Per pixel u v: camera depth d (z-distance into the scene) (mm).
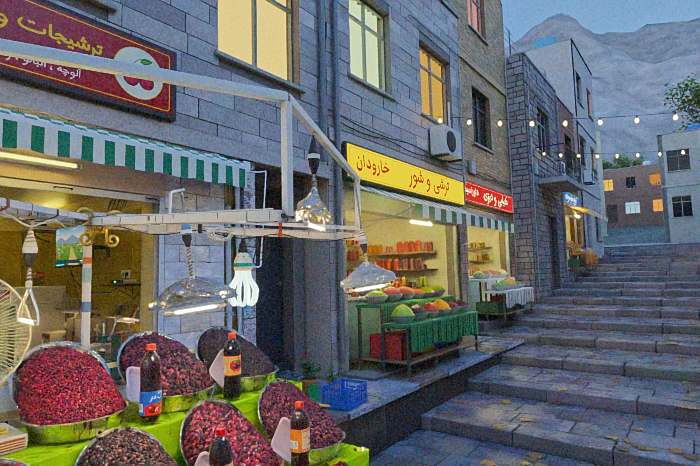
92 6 3714
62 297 5653
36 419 1737
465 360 6738
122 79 3774
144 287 4136
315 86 5875
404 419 5197
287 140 1328
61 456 1643
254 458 1906
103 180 3673
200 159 4162
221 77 4688
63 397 1796
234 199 4875
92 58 1096
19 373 1936
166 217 1691
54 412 1742
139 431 1855
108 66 1112
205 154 4289
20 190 4855
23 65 3214
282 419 2129
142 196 3931
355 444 4447
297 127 5562
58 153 3225
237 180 4480
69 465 1657
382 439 4811
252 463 1884
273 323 5842
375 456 4681
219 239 2294
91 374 1946
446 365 6422
